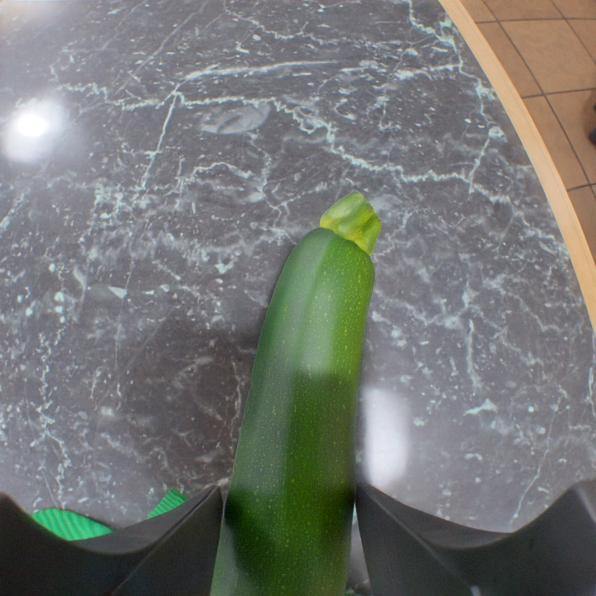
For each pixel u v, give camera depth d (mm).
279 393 133
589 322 204
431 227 214
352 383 138
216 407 207
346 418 135
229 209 220
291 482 125
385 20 234
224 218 219
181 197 222
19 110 239
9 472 206
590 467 193
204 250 218
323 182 220
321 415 131
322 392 132
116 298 216
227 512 134
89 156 229
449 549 62
